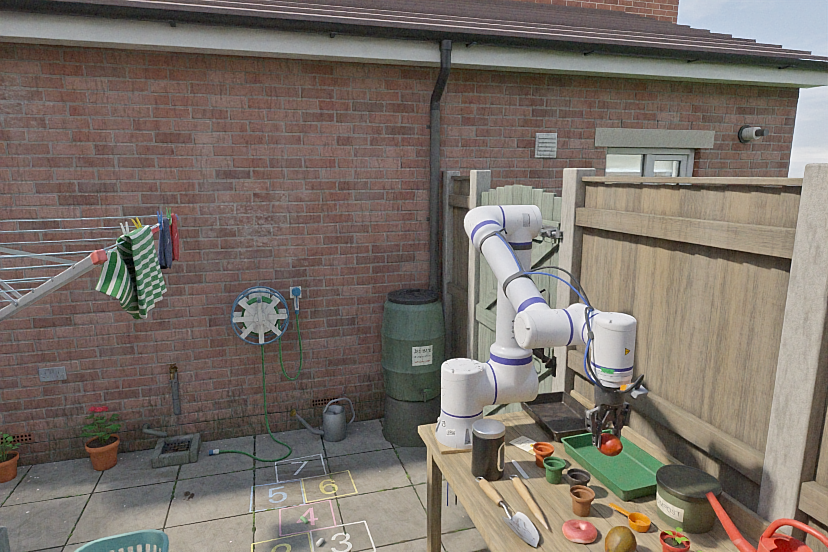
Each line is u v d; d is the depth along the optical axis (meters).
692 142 4.336
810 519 1.366
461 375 1.869
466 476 1.751
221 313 3.528
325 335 3.760
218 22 2.950
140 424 3.511
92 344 3.338
